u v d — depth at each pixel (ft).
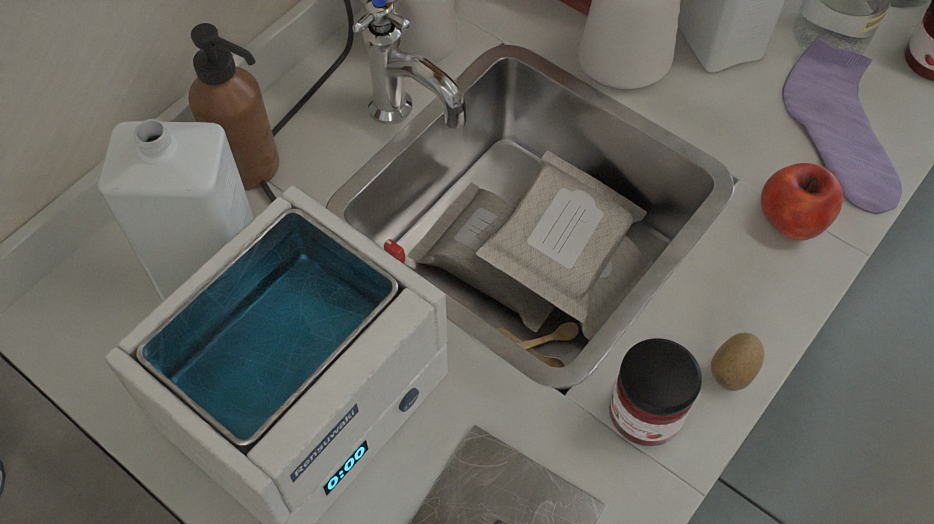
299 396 2.226
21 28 2.447
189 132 2.469
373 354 2.275
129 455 2.658
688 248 2.989
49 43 2.544
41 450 2.667
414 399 2.569
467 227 3.468
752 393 2.744
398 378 2.415
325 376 2.246
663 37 3.119
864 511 5.557
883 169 3.117
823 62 3.334
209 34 2.640
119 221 2.519
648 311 2.883
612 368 2.787
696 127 3.245
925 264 6.413
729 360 2.637
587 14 3.461
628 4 2.984
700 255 2.983
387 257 2.413
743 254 2.984
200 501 2.590
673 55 3.297
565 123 3.479
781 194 2.890
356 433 2.388
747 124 3.250
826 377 5.994
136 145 2.439
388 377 2.350
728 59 3.307
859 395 5.930
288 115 3.245
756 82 3.347
